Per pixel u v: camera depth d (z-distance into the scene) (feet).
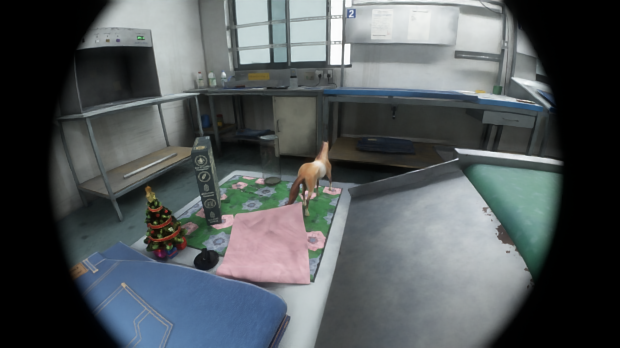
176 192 6.332
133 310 0.866
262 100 9.644
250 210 1.971
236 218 1.742
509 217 1.041
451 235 1.153
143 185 6.753
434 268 1.018
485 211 1.185
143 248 1.514
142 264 1.114
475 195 1.347
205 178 1.625
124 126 6.618
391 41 7.252
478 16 6.240
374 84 8.107
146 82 6.105
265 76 9.026
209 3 8.628
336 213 1.916
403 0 6.777
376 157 6.858
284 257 1.433
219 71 9.705
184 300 0.943
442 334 0.730
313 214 1.901
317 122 7.342
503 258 0.876
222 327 0.843
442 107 7.699
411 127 8.291
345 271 1.262
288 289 1.237
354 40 7.581
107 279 1.008
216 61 9.561
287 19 8.116
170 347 0.744
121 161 6.648
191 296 0.965
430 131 8.136
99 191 4.876
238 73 9.313
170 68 8.024
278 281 1.263
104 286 0.962
